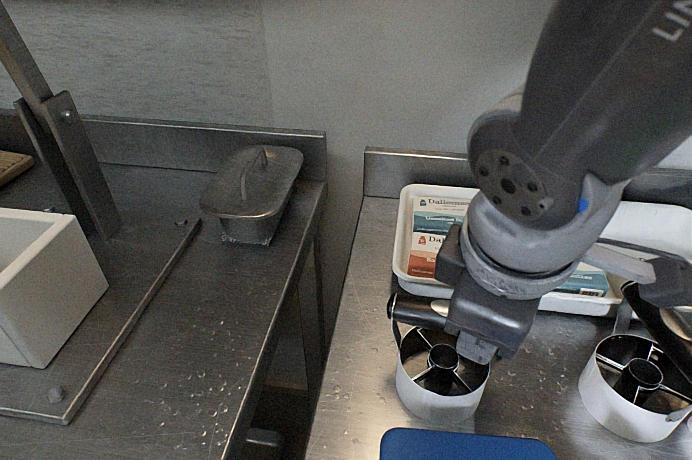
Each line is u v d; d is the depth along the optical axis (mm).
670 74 124
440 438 360
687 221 609
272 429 1080
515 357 483
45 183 716
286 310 543
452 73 646
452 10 595
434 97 672
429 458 348
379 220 669
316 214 668
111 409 417
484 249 248
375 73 663
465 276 286
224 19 650
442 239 568
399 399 445
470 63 633
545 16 582
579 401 443
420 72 652
